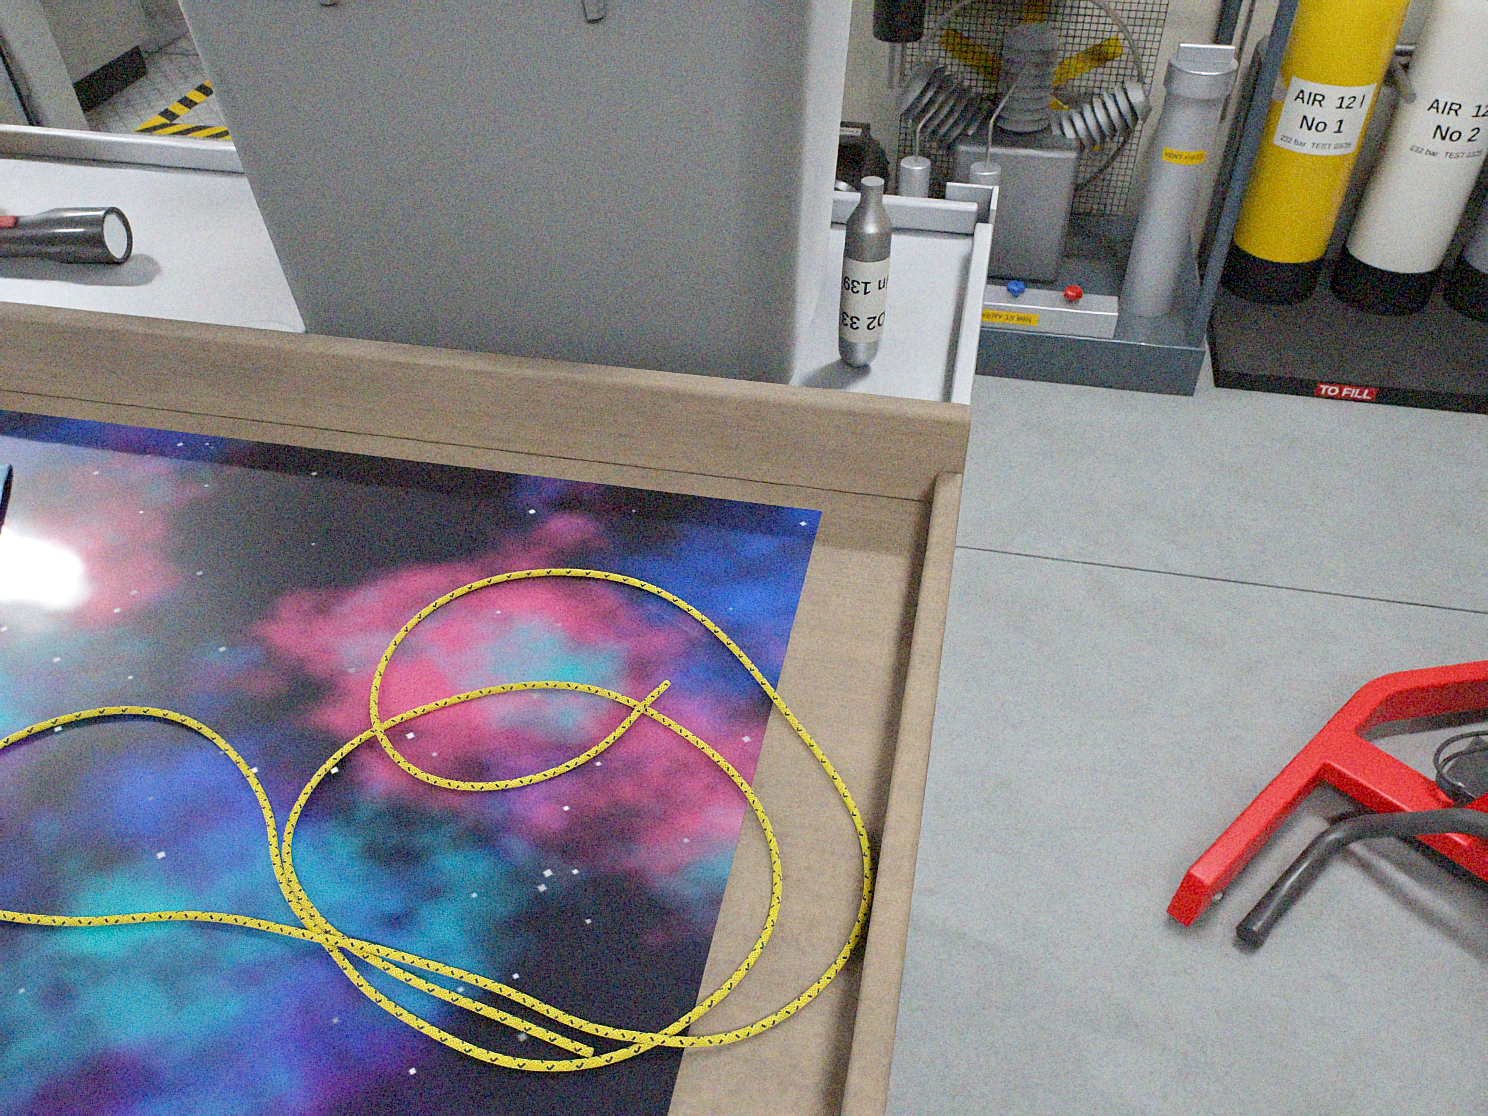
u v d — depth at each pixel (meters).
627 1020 0.369
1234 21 2.158
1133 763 1.543
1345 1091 1.227
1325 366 2.152
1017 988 1.314
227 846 0.418
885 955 0.362
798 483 0.563
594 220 0.601
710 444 0.558
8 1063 0.361
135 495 0.565
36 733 0.457
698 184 0.575
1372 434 2.065
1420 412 2.112
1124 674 1.658
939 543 0.502
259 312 0.752
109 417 0.616
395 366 0.566
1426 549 1.843
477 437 0.585
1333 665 1.666
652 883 0.405
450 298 0.654
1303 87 2.063
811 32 0.536
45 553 0.535
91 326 0.590
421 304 0.661
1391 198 2.160
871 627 0.496
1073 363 2.158
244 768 0.439
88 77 3.197
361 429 0.598
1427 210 2.138
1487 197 2.192
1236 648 1.692
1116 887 1.407
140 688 0.474
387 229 0.630
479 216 0.613
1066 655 1.686
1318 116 2.074
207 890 0.405
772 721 0.459
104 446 0.594
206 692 0.472
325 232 0.640
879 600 0.508
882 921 0.370
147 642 0.492
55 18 3.061
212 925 0.395
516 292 0.642
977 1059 1.256
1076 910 1.385
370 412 0.589
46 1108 0.351
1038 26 2.068
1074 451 2.039
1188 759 1.546
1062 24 2.287
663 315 0.633
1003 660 1.680
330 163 0.609
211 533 0.544
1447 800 1.391
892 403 0.530
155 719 0.461
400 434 0.595
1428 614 1.738
